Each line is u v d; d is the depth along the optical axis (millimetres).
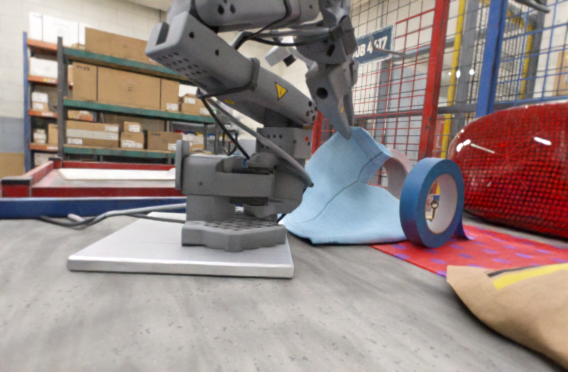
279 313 173
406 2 3399
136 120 4603
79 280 195
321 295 199
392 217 352
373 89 3802
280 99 253
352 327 164
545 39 2328
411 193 297
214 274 215
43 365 121
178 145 251
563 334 134
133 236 260
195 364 128
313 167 422
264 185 277
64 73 2927
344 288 213
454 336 163
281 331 156
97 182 638
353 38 323
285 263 223
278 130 293
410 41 3350
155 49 212
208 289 196
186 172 258
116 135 2885
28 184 410
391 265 266
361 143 396
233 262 217
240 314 169
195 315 165
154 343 139
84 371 120
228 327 156
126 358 128
